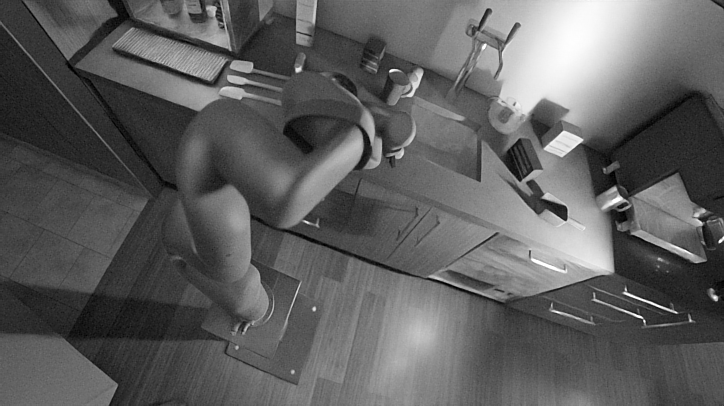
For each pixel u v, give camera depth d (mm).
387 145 679
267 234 1737
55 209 1498
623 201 1079
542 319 1886
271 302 759
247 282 492
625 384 1802
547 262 1150
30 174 1543
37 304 1287
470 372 1635
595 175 1254
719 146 840
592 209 1148
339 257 1775
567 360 1792
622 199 1073
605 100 1125
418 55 1240
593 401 1704
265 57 1100
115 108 1091
